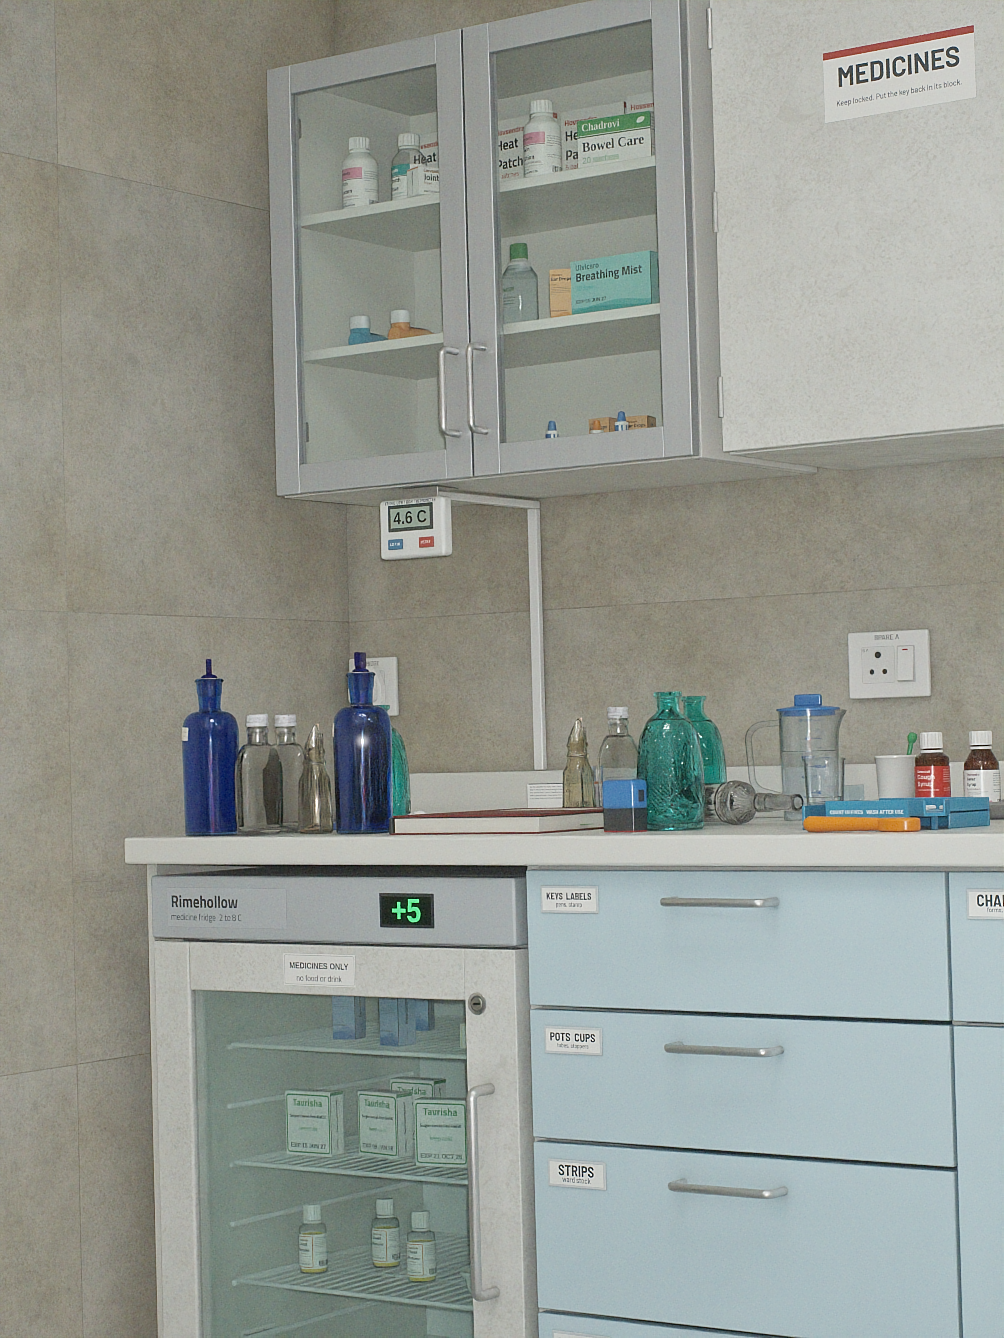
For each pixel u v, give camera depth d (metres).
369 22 4.149
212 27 3.958
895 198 3.275
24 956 3.580
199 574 3.888
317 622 4.098
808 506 3.704
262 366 4.019
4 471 3.586
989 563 3.550
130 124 3.809
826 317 3.327
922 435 3.275
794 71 3.356
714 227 3.416
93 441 3.724
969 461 3.568
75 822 3.666
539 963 3.240
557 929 3.225
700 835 3.093
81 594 3.693
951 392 3.230
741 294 3.396
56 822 3.638
